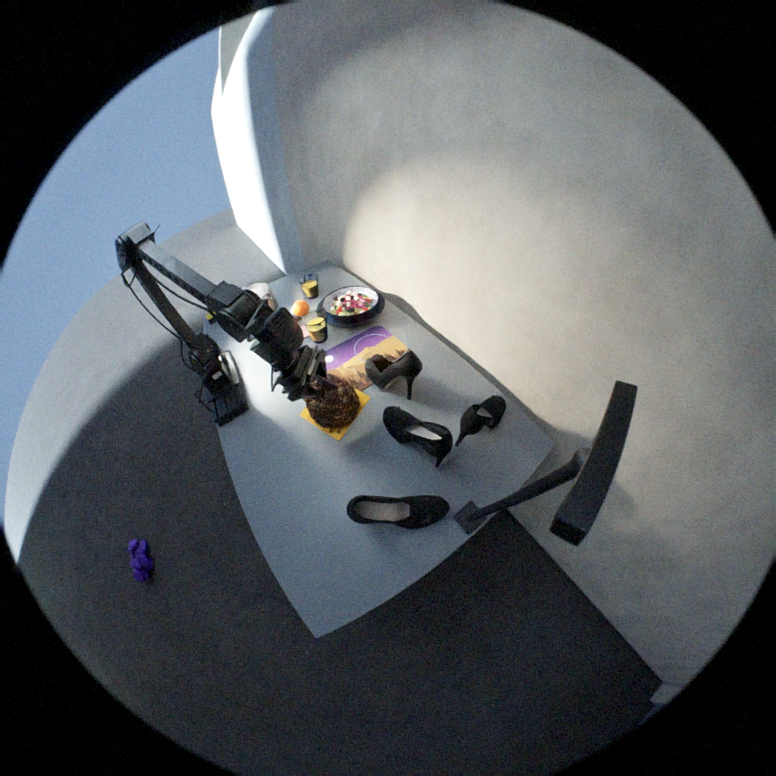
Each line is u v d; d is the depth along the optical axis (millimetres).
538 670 559
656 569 362
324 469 582
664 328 258
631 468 439
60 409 1483
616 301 332
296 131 743
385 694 568
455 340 861
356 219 906
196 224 9291
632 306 304
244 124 1127
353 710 483
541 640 685
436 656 715
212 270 3244
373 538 487
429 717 449
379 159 576
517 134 255
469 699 512
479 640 751
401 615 865
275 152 1064
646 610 377
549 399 625
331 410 516
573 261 369
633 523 460
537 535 1006
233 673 516
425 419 665
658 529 366
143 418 1480
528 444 613
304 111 583
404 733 367
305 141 762
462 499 536
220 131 2082
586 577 748
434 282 777
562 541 837
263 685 512
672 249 170
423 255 739
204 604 765
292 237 1754
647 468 389
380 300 955
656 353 295
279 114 705
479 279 617
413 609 883
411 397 698
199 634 626
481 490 547
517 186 354
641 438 390
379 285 1082
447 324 849
